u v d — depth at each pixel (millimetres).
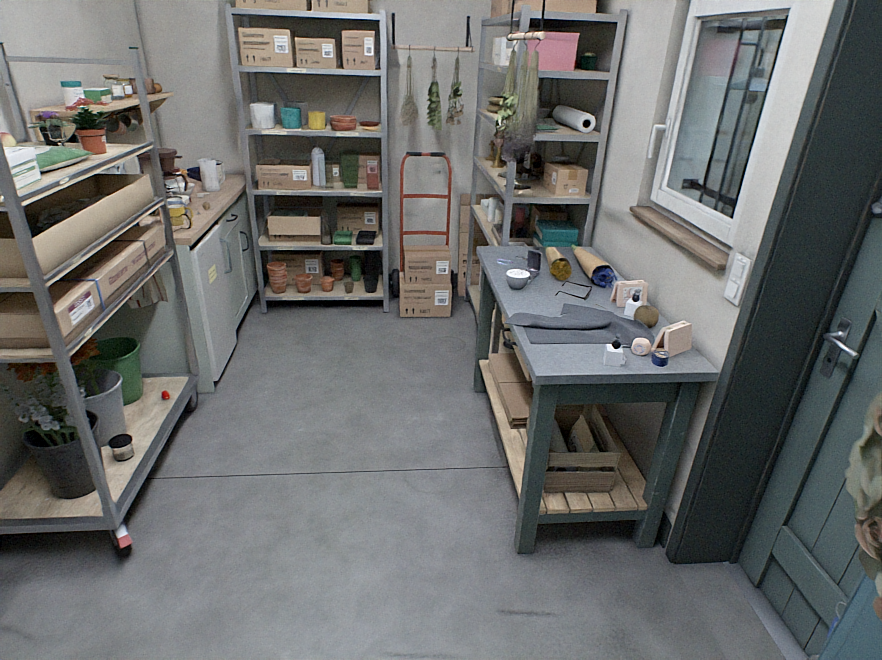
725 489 2033
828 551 1775
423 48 3582
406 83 3906
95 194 2428
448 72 3898
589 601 2038
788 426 1905
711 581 2135
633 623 1966
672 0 2170
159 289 2827
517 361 3017
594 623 1961
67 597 1980
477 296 4175
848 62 1390
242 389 3193
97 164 1949
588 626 1950
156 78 3757
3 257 1642
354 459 2689
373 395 3185
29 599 1968
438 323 4042
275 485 2514
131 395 2692
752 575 2118
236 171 4074
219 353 3197
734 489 2037
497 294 2400
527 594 2056
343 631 1901
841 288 1674
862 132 1474
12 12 2380
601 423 2336
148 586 2030
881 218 1551
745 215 1742
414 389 3255
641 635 1926
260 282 3985
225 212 3408
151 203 2420
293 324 3947
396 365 3492
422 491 2512
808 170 1509
